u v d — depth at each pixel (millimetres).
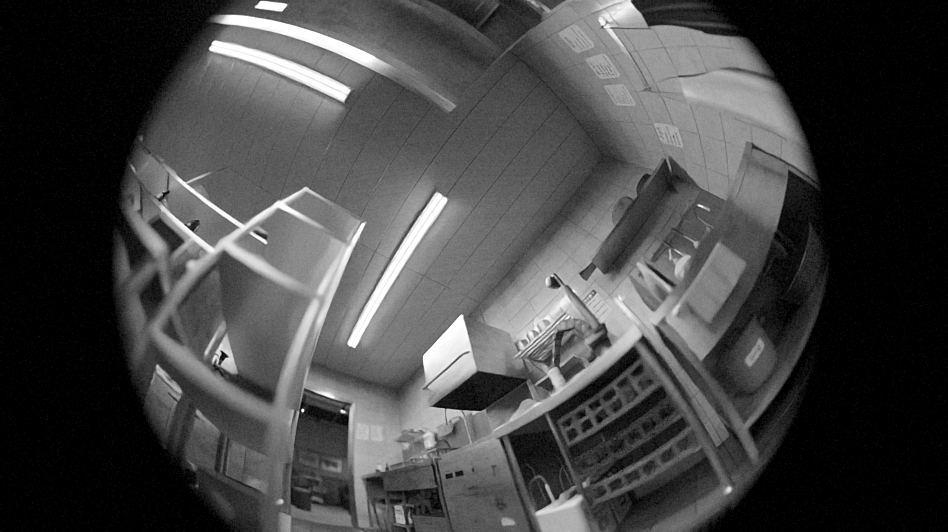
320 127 1367
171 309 149
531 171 2038
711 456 182
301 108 1204
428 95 1155
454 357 1592
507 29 1023
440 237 2217
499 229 2314
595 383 814
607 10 400
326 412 4424
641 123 1090
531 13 735
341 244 887
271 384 745
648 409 841
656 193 1296
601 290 1556
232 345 561
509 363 1625
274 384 748
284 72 913
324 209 1046
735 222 427
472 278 2575
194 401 176
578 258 1884
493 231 2311
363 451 2166
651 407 832
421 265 2338
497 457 865
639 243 1406
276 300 523
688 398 660
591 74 1023
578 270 1831
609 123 1432
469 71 1264
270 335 585
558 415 975
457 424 2059
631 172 1670
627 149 1553
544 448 1014
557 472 865
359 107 1383
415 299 2557
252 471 635
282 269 859
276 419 243
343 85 1210
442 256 2337
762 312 407
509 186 2082
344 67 1130
